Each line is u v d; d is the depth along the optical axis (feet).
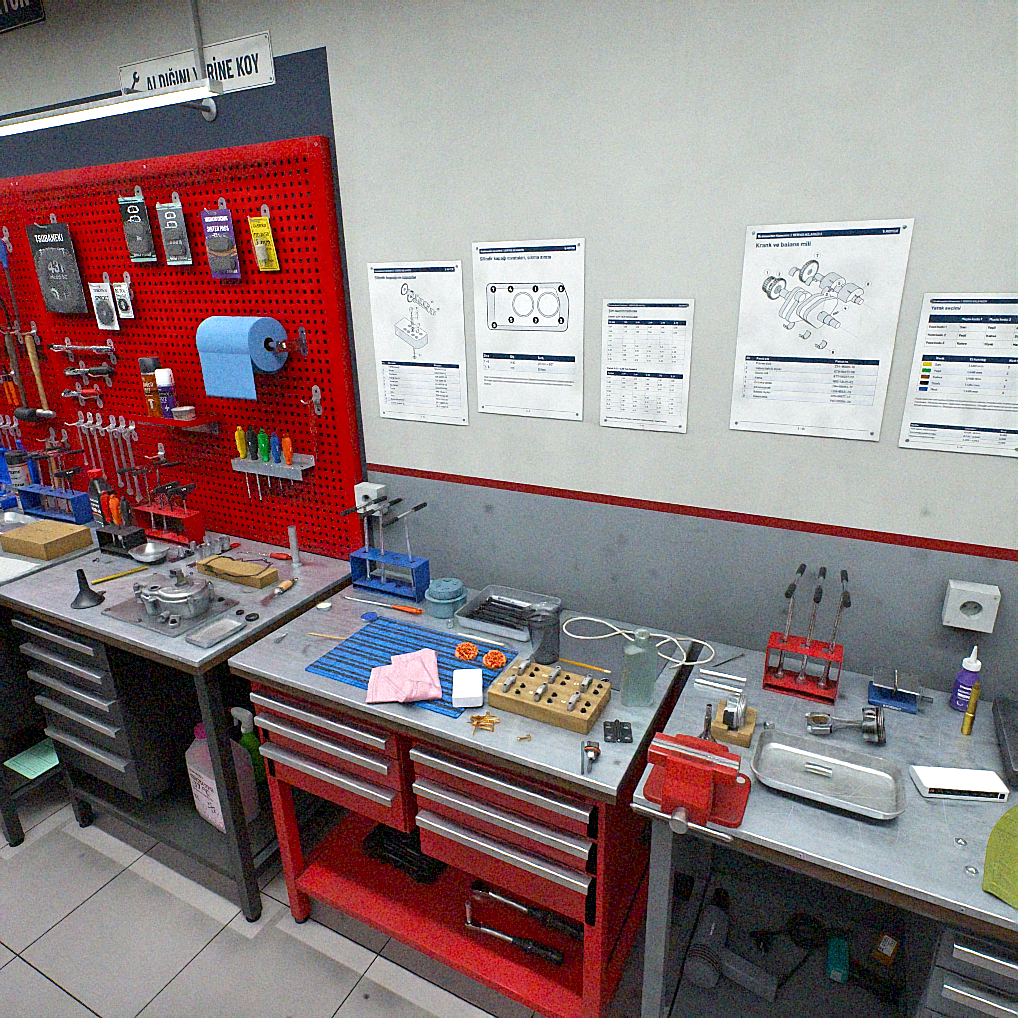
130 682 6.370
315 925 6.385
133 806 7.108
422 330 5.927
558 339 5.371
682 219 4.693
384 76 5.379
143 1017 5.622
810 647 4.756
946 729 4.447
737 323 4.735
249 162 6.101
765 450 4.911
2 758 7.863
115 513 7.219
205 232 6.473
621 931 5.740
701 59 4.350
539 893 4.731
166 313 7.206
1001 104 3.759
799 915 5.676
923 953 3.803
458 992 5.763
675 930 6.259
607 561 5.795
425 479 6.430
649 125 4.607
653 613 5.744
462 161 5.297
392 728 4.772
